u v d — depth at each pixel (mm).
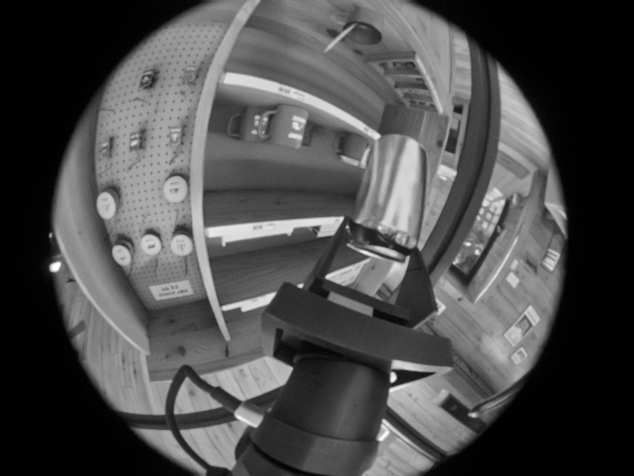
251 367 1193
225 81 133
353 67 338
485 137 63
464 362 1080
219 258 554
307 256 713
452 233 122
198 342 449
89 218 113
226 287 457
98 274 143
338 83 406
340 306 62
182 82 160
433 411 687
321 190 687
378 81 381
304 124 295
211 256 545
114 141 123
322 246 816
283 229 420
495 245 1837
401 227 98
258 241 646
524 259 546
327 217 448
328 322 55
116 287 227
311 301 61
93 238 134
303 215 417
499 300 845
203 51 132
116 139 126
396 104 520
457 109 773
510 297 694
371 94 498
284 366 1302
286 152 498
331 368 52
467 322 1225
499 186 1495
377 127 641
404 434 115
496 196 2051
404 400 959
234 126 351
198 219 243
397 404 929
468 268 28216
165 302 481
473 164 87
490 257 1896
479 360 859
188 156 317
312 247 786
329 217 452
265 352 88
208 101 142
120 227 248
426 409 755
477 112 54
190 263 493
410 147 100
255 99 229
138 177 239
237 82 144
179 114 229
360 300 71
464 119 690
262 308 705
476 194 88
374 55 220
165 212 351
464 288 2549
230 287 462
